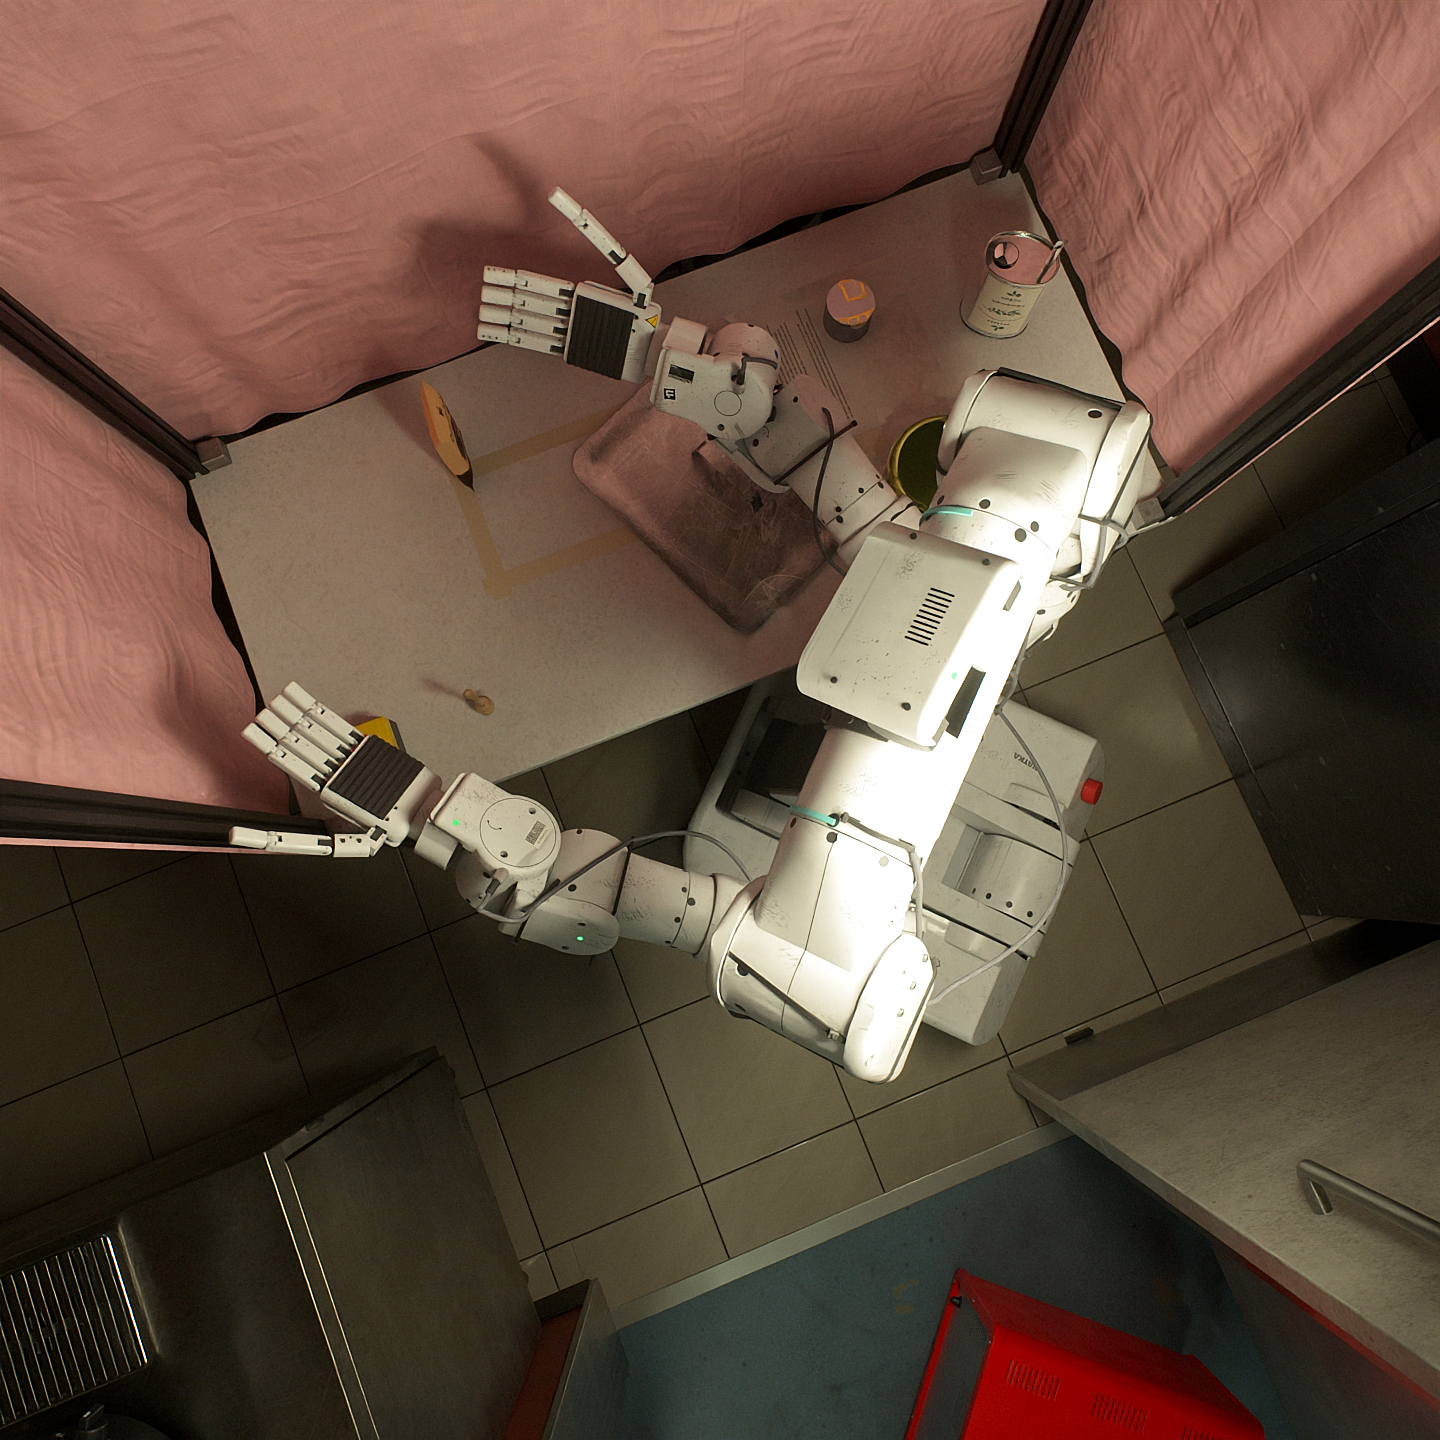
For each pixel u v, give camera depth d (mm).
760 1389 1966
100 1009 2067
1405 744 1554
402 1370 1277
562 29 985
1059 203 1407
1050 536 796
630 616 1379
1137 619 2149
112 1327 1124
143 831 896
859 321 1376
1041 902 1711
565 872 1036
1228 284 1154
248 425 1412
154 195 990
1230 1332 1971
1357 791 1708
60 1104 2045
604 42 1015
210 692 1247
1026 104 1317
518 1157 2024
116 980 2074
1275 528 2171
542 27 978
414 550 1393
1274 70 978
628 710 1363
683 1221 2006
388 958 2075
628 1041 2050
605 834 1065
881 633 678
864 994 755
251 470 1410
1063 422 828
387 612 1383
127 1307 1125
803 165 1343
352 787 1017
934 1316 1980
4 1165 2031
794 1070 2040
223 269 1114
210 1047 2056
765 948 795
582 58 1025
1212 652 1969
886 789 759
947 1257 1993
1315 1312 1290
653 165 1229
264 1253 1150
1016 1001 2053
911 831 762
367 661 1375
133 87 880
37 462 1037
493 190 1164
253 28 863
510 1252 1831
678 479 1398
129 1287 1137
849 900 759
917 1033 2047
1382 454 2189
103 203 972
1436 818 1551
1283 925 2067
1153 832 2092
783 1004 786
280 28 874
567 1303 1903
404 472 1408
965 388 862
